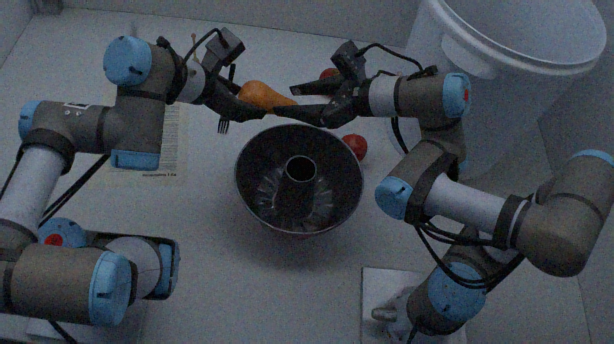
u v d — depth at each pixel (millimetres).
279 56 1176
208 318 802
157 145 552
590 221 475
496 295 894
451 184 580
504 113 799
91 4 1182
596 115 937
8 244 410
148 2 1173
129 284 455
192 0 1163
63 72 1062
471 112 819
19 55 1076
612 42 897
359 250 911
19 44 1096
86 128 523
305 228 920
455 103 592
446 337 798
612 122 882
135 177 934
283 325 813
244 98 792
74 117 523
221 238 888
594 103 947
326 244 909
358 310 845
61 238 617
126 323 761
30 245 416
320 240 912
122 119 529
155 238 644
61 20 1159
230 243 884
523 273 928
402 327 764
